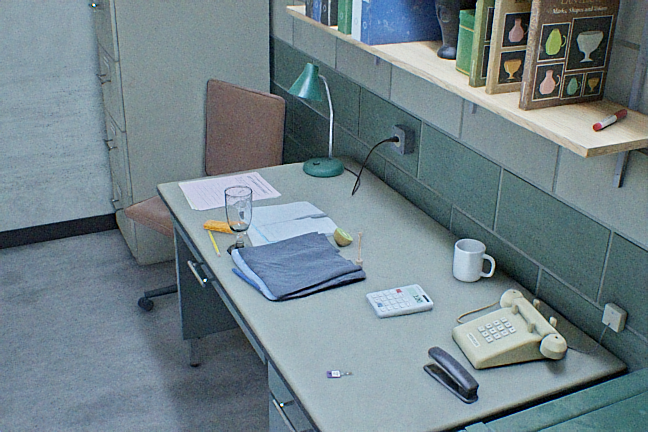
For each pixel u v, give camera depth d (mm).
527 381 1642
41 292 3309
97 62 3494
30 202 3626
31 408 2628
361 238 2226
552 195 1877
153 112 3262
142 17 3077
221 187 2527
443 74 1778
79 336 3022
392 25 2017
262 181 2580
